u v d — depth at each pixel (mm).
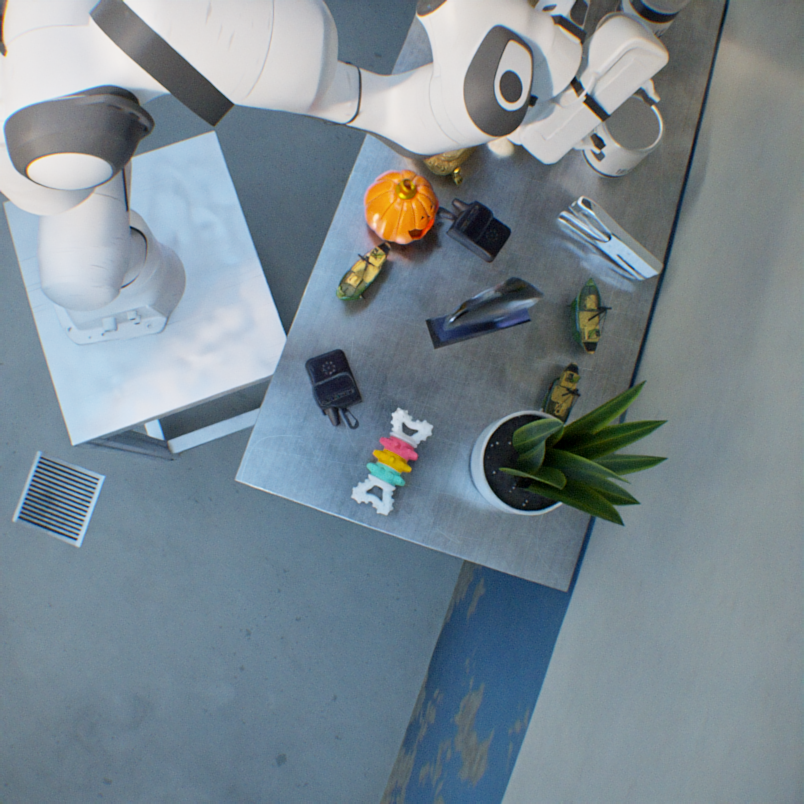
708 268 1082
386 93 770
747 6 1249
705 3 1339
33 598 1853
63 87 523
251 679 1896
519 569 1156
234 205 1243
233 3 526
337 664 1928
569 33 761
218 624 1905
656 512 981
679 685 766
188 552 1919
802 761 541
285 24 552
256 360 1215
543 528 1168
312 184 2086
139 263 997
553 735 1030
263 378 1222
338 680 1923
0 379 1913
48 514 1882
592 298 1163
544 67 759
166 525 1921
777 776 562
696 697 726
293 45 562
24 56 524
